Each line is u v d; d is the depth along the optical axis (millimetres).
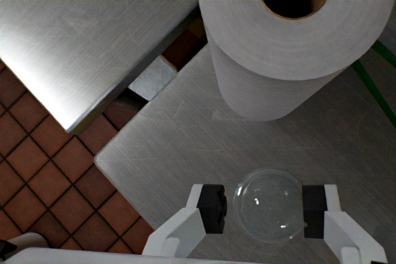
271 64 196
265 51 197
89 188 1360
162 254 120
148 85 1114
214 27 201
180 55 968
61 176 1375
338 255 125
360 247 107
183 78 437
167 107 436
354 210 404
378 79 414
